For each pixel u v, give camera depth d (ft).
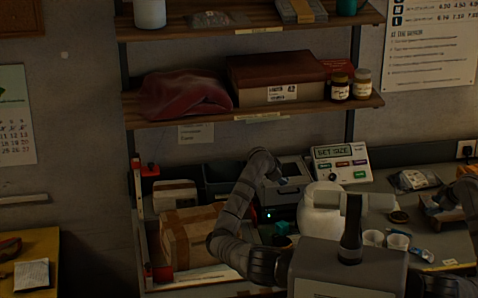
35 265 9.882
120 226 11.103
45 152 10.319
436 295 6.924
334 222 9.070
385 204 6.802
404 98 10.954
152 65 10.004
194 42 9.959
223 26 9.027
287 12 9.138
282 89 9.384
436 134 11.354
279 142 10.920
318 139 11.017
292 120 10.787
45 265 9.881
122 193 10.845
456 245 9.692
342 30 10.266
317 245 7.259
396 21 10.334
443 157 11.424
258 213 10.212
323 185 9.281
